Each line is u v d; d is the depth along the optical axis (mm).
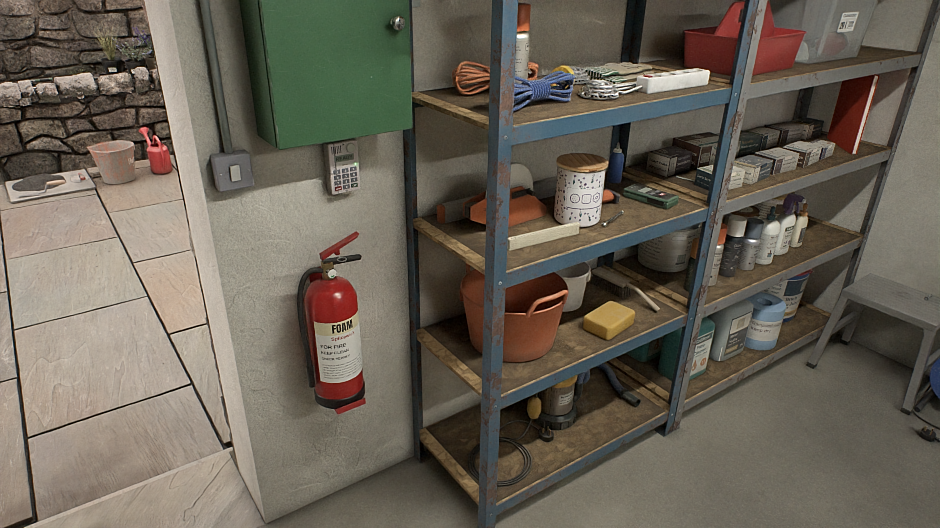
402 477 2304
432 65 1817
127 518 2129
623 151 2363
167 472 2314
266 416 1955
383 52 1556
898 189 2785
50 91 4967
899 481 2312
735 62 1913
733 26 2090
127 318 3236
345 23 1476
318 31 1448
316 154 1721
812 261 2664
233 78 1528
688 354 2365
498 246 1605
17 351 2974
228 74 1518
